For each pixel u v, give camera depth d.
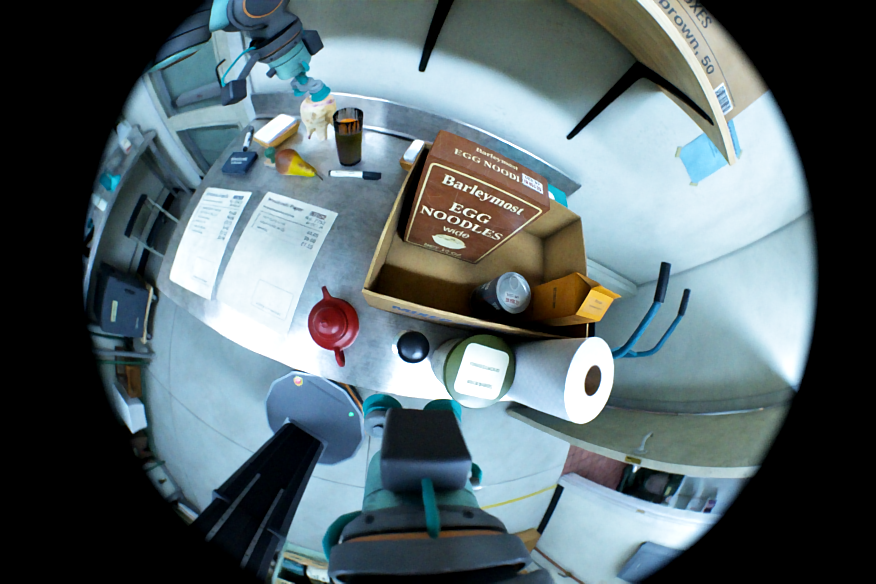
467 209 0.286
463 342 0.280
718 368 0.418
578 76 0.280
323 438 0.670
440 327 0.401
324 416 0.716
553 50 0.240
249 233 0.312
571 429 0.792
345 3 0.140
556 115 0.408
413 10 0.190
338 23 0.191
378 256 0.263
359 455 0.868
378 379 0.334
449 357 0.268
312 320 0.277
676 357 0.780
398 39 0.265
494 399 0.267
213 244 0.267
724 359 0.395
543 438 1.260
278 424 0.603
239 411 0.654
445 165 0.216
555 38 0.209
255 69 0.226
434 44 0.279
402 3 0.169
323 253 0.366
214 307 0.242
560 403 0.194
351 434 0.729
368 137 0.483
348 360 0.327
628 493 1.101
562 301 0.310
